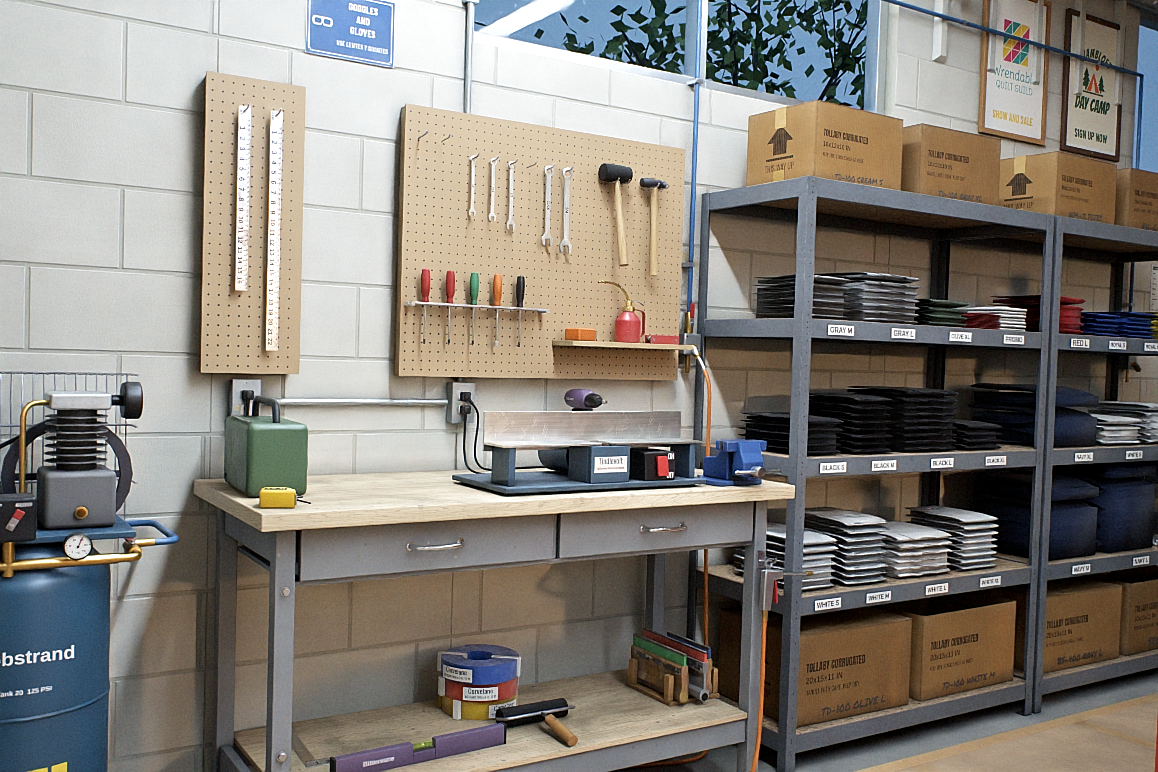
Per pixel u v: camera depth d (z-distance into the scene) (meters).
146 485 2.673
